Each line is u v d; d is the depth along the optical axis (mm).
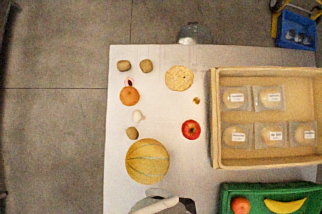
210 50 611
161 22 1531
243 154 561
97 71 1545
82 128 1514
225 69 504
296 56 582
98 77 1539
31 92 1588
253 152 559
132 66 631
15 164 1546
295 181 548
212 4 1505
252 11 1469
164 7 1540
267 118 563
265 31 1445
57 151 1518
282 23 1307
